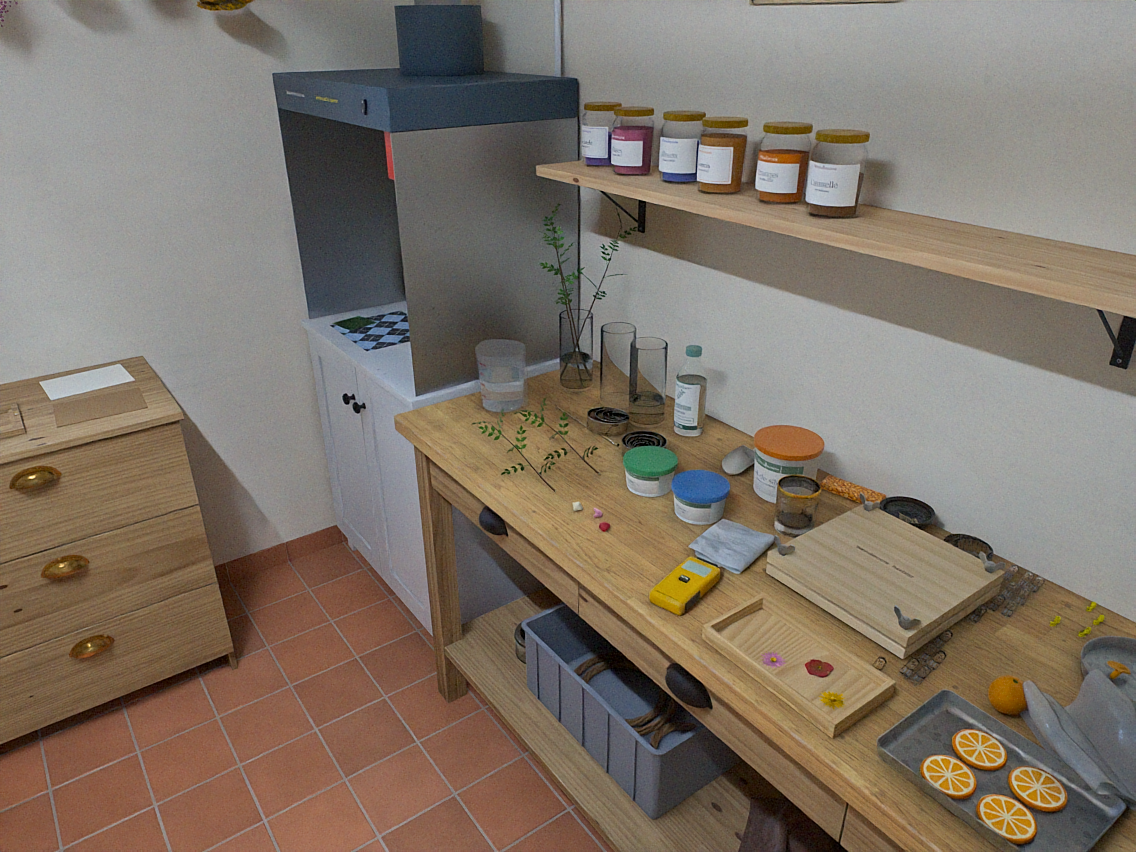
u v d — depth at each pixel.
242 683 2.352
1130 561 1.252
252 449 2.660
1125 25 1.078
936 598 1.244
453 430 1.871
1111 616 1.278
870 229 1.282
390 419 2.220
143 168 2.197
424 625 2.422
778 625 1.255
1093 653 1.199
